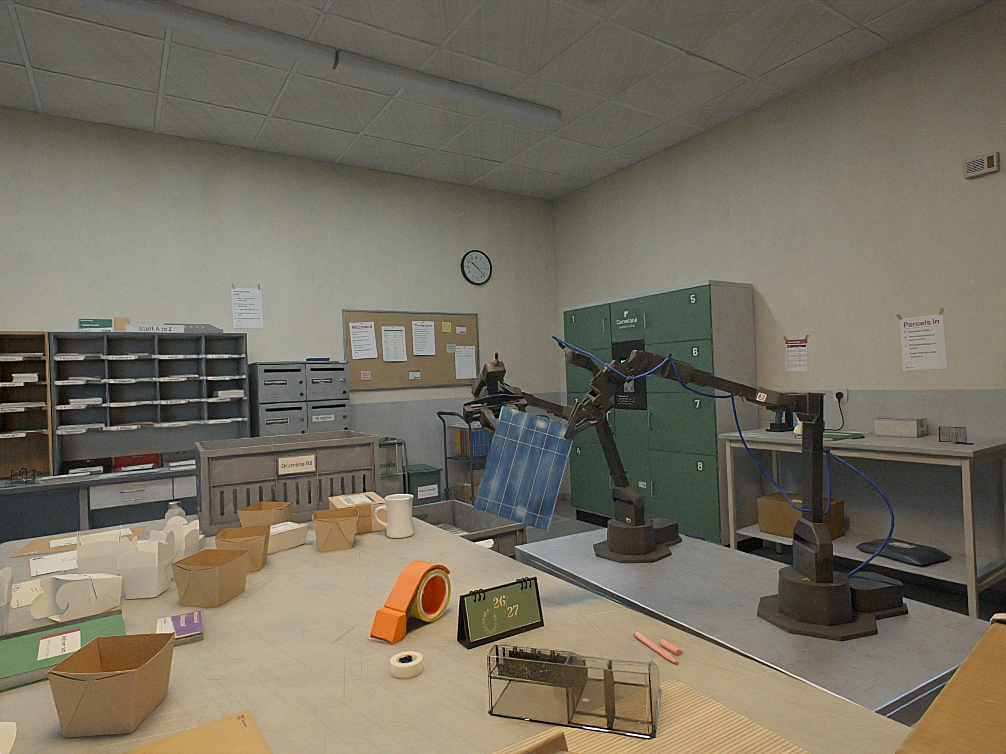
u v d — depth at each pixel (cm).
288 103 368.8
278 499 201.0
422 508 270.8
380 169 488.6
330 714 84.1
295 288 452.4
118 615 118.4
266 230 442.0
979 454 261.1
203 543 178.3
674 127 428.6
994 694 37.4
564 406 152.7
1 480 340.6
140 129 397.0
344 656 101.9
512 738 76.8
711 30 308.5
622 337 448.1
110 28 286.1
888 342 338.1
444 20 290.5
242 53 312.0
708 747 72.9
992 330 297.8
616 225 518.9
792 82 368.3
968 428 307.4
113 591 129.2
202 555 138.7
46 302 368.7
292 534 172.4
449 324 523.3
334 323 468.2
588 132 431.2
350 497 198.7
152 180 402.2
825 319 367.8
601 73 347.6
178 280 409.0
